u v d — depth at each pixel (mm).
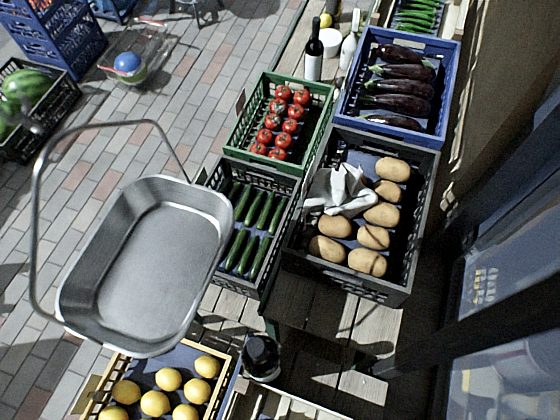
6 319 1829
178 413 967
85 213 2084
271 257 1206
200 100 2453
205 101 2448
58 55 2349
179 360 1069
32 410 1645
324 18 1758
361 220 984
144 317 705
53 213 2087
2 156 2231
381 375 873
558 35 683
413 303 1324
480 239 1165
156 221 797
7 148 2087
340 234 929
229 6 2887
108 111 2423
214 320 1672
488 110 965
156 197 804
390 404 1182
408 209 1066
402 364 685
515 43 918
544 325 331
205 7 2886
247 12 2850
